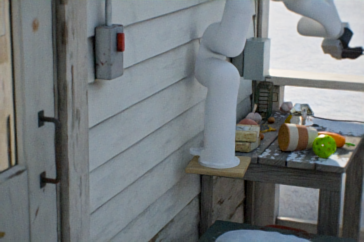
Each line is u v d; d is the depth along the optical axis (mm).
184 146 2557
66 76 1695
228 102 2408
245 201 3318
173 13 2349
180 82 2462
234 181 3133
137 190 2209
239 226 2556
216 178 2929
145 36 2151
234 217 3208
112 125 2012
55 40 1678
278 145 2750
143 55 2139
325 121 3078
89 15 1824
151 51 2190
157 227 2374
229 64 2395
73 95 1732
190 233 2704
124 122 2077
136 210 2203
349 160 2619
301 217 3541
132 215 2179
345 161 2581
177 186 2528
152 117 2251
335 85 3134
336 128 2979
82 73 1762
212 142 2441
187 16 2451
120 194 2111
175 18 2359
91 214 1958
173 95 2401
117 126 2038
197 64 2486
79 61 1743
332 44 2765
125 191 2140
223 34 2380
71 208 1778
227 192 3092
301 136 2645
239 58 2913
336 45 2753
